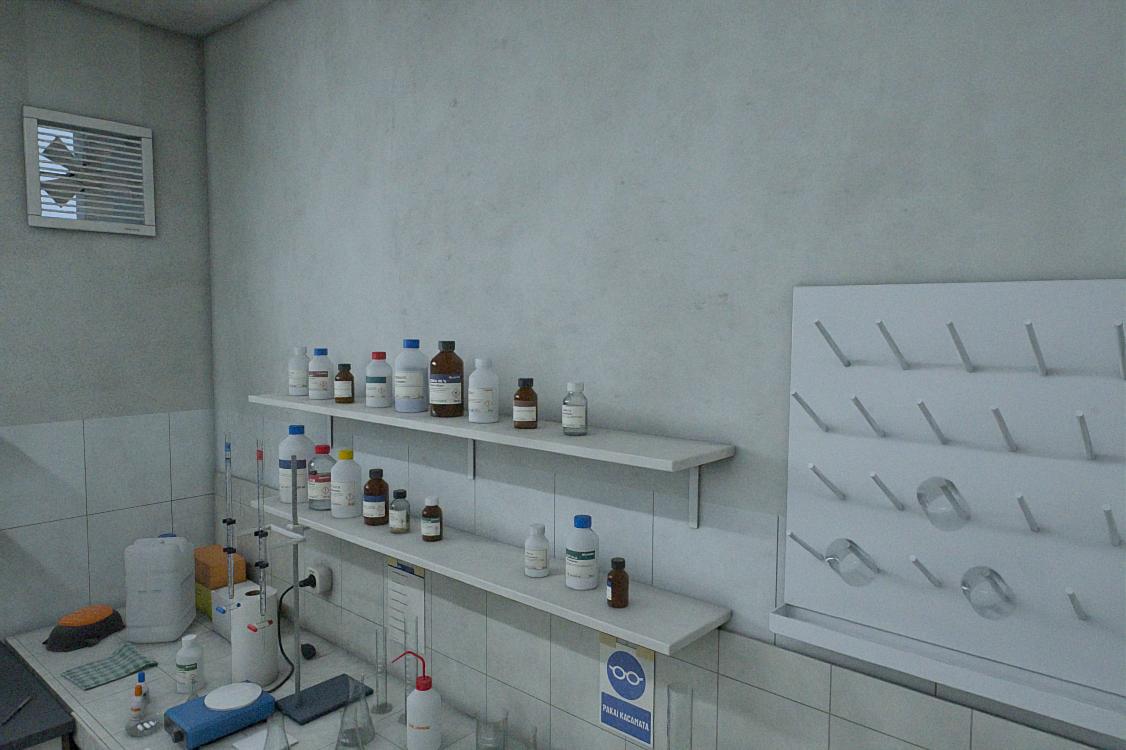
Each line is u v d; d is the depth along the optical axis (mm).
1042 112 986
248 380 2465
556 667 1599
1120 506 941
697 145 1323
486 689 1751
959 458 1058
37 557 2273
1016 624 1023
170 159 2491
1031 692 965
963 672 1016
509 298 1650
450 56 1736
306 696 1857
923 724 1113
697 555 1366
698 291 1336
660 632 1222
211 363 2626
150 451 2493
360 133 1984
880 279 1129
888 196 1116
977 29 1030
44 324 2253
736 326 1290
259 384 2418
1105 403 946
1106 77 941
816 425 1192
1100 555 958
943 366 1066
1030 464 1002
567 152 1519
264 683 1933
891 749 1146
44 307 2251
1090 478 960
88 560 2375
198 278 2578
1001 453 1024
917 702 1117
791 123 1208
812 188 1191
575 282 1523
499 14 1625
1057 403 979
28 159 2184
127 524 2454
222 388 2592
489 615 1731
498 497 1706
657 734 1433
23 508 2240
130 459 2449
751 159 1257
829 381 1174
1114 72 935
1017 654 1024
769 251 1244
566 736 1590
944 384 1066
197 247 2570
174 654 2115
